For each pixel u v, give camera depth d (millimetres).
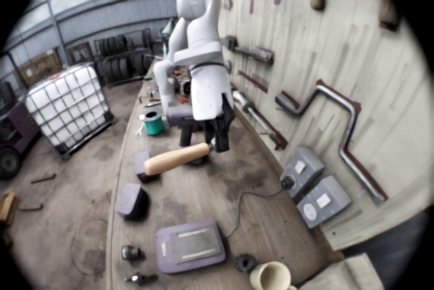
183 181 550
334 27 195
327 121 290
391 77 127
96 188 1449
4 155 1161
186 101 1019
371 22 122
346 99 227
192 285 296
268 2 344
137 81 4191
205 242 342
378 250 222
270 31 392
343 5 153
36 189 1280
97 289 706
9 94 1377
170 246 336
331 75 247
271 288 264
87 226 1105
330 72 248
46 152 1844
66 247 891
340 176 271
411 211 107
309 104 334
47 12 1956
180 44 572
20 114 1564
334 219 287
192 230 366
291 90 388
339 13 170
